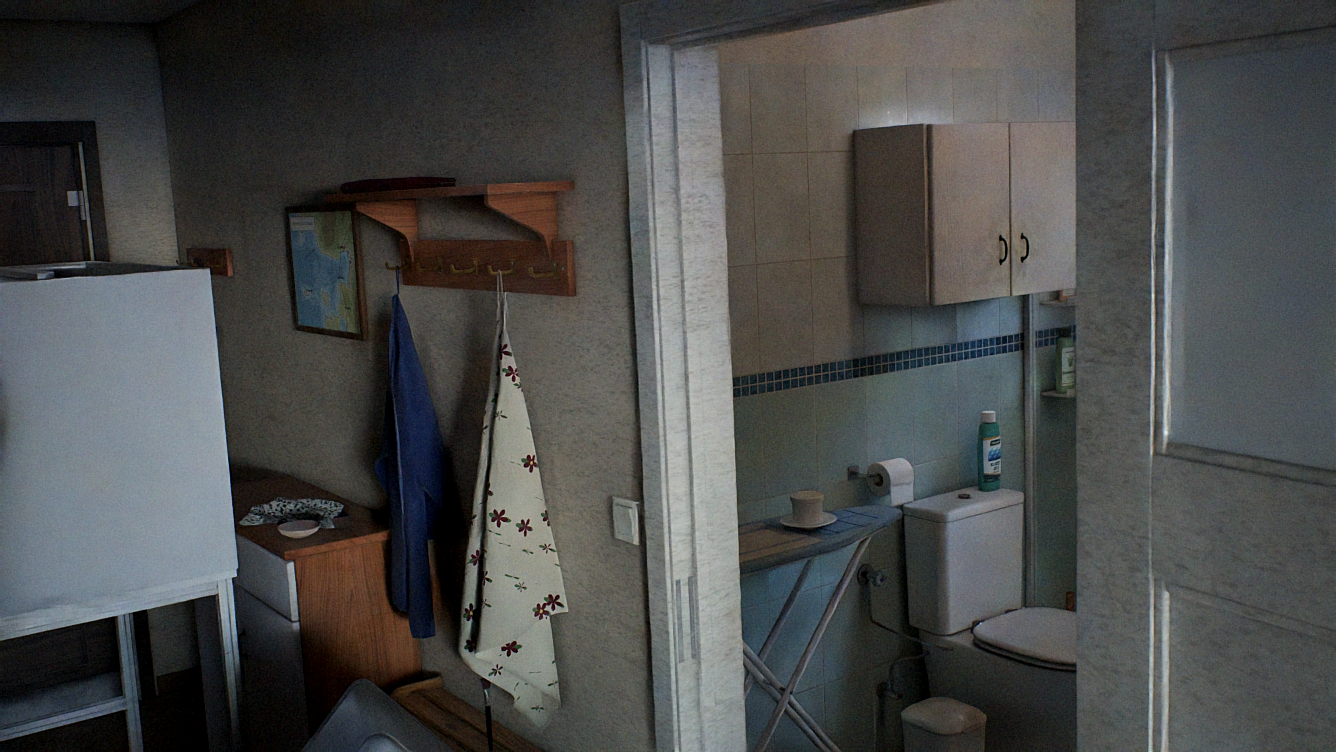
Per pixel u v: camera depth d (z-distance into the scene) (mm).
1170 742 1478
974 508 3920
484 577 2686
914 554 3965
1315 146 1248
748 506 3656
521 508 2690
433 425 3125
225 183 4250
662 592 2431
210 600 3774
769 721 3405
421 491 3133
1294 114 1263
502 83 2711
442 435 3149
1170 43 1360
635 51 2294
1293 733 1336
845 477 3864
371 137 3276
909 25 3853
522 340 2773
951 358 4084
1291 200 1276
